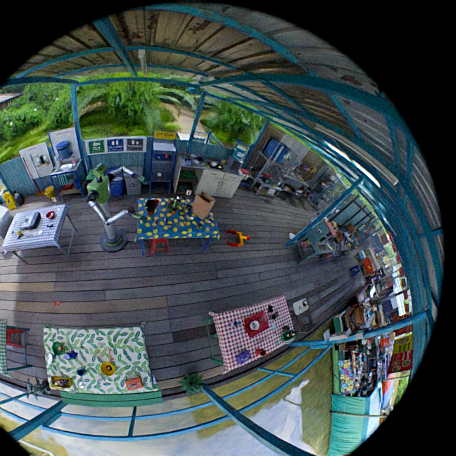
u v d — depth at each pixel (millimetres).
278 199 4912
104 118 4657
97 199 1558
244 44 299
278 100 1304
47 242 1567
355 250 5808
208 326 2295
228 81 1043
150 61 883
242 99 2110
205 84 1558
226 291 2666
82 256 2307
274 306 1907
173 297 2399
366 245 7715
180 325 2209
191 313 2339
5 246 1258
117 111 4451
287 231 4070
